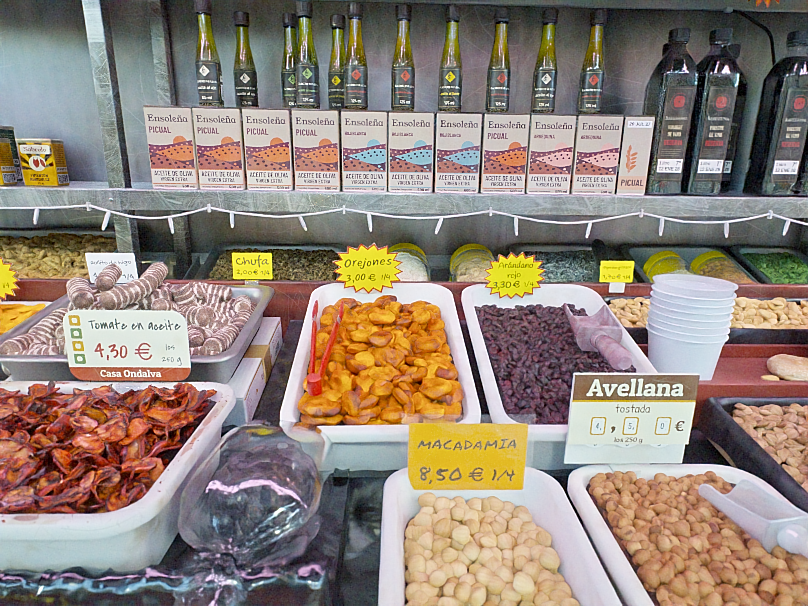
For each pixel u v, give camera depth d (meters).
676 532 0.487
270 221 1.277
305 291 0.992
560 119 0.968
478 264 1.118
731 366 0.857
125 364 0.664
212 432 0.570
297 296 0.994
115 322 0.651
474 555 0.502
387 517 0.514
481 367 0.719
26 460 0.489
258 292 0.927
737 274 1.135
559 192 1.004
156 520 0.479
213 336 0.721
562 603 0.448
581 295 0.937
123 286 0.743
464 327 0.996
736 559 0.462
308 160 0.971
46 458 0.509
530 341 0.802
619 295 1.017
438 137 0.969
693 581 0.436
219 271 1.149
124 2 1.148
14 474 0.466
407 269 1.089
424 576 0.483
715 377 0.811
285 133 0.956
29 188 0.938
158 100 1.163
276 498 0.467
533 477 0.590
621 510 0.518
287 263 1.197
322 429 0.602
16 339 0.722
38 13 1.148
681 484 0.570
